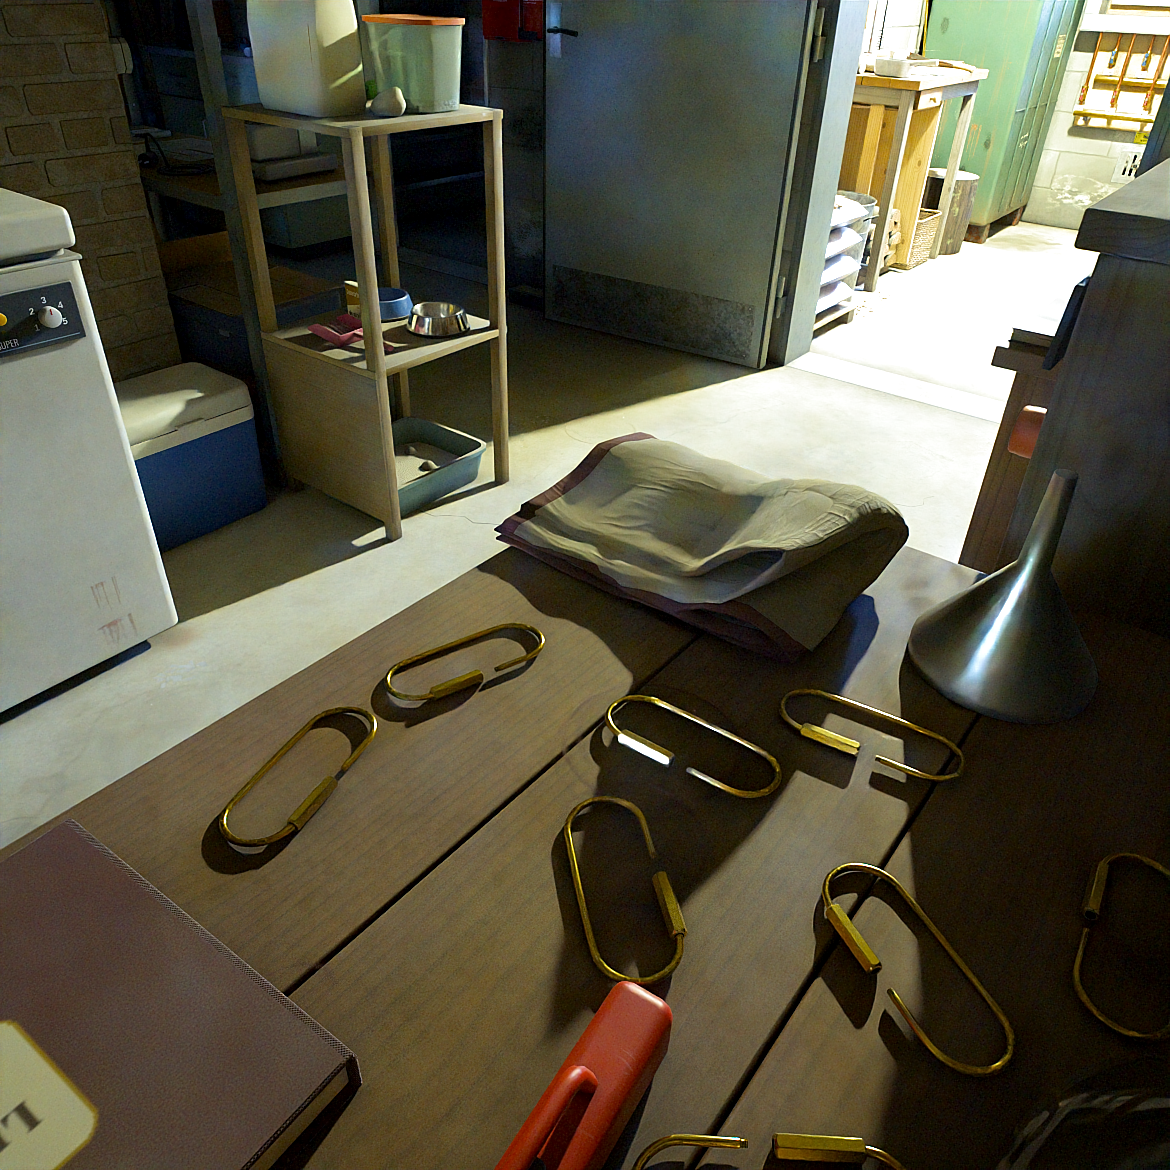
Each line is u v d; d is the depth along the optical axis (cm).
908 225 434.0
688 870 35.6
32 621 165.0
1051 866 36.2
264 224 430.0
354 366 204.8
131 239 224.5
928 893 35.0
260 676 182.2
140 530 175.4
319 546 223.3
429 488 239.1
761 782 39.6
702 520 53.8
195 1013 28.2
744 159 298.4
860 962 32.1
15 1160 24.6
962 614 44.9
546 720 42.5
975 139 474.7
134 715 171.8
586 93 317.8
